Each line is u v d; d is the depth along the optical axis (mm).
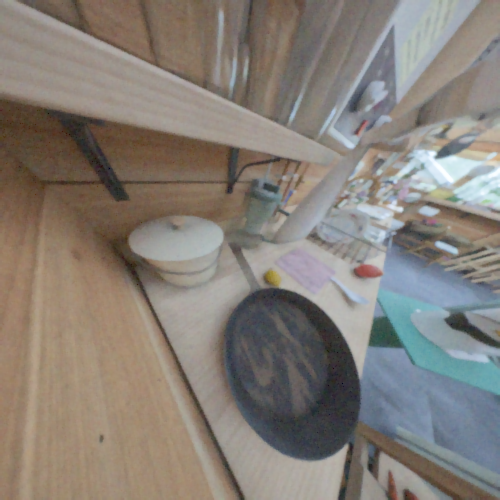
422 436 751
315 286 416
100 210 242
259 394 209
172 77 63
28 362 60
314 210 272
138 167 230
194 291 327
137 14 138
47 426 52
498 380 389
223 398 201
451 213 2477
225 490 137
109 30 135
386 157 1511
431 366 383
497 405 938
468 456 726
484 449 758
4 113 134
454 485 296
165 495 78
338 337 266
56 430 54
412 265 2323
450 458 558
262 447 175
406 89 312
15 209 104
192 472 109
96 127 173
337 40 194
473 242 2413
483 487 474
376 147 729
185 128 80
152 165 240
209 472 131
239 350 249
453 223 2512
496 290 2106
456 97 100
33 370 58
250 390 210
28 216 112
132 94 60
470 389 984
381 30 167
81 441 58
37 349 64
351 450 580
